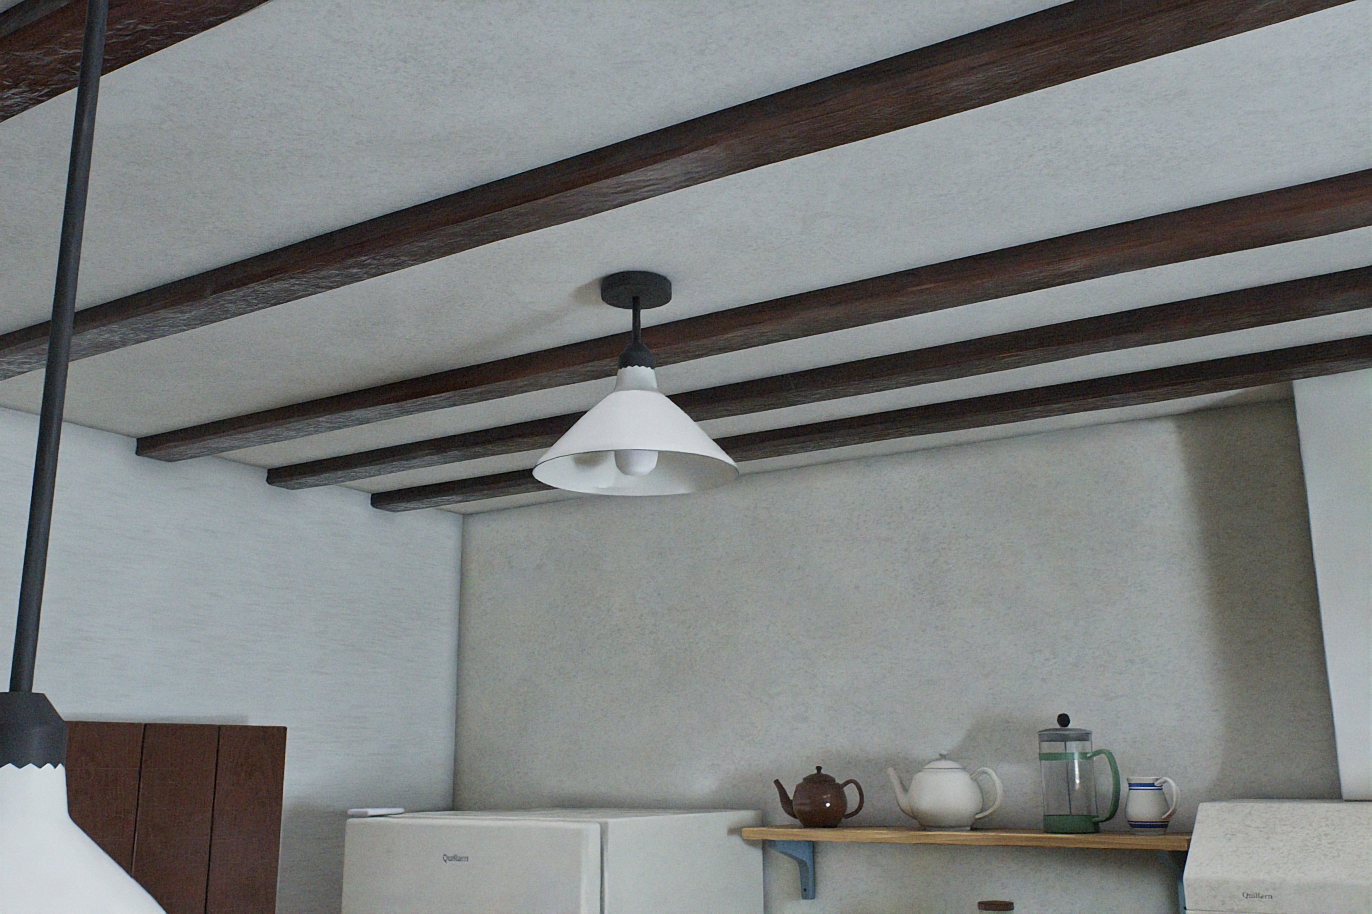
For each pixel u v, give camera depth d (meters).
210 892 2.496
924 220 1.641
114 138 1.417
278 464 2.925
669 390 2.371
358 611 3.152
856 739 2.778
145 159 1.466
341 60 1.264
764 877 2.831
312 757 2.974
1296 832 1.945
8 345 2.033
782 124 1.326
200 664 2.753
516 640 3.332
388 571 3.255
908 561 2.794
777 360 2.200
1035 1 1.173
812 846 2.777
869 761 2.753
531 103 1.348
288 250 1.706
